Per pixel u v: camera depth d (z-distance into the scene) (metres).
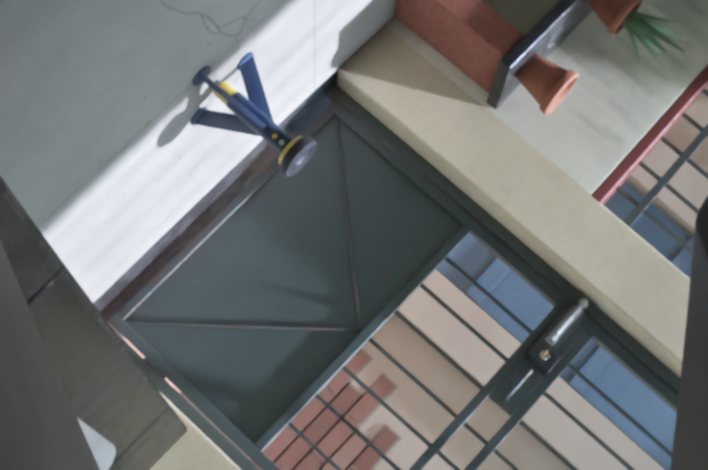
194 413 3.186
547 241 3.298
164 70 2.501
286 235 3.392
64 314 0.577
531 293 5.082
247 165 3.428
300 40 3.040
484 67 3.336
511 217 3.323
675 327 3.226
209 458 3.052
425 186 3.445
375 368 4.961
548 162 3.382
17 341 0.107
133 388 0.786
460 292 5.019
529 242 3.361
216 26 2.555
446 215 3.433
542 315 5.050
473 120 3.418
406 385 4.941
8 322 0.105
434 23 3.356
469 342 4.945
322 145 3.494
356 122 3.507
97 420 0.769
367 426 4.875
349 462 4.815
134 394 0.799
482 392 3.244
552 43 3.401
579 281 3.301
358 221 3.416
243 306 3.315
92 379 0.694
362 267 3.369
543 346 3.260
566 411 3.243
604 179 3.373
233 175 3.389
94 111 2.367
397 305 3.320
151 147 2.747
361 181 3.459
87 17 2.072
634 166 3.441
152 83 2.498
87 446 0.136
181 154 2.937
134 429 0.872
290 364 3.263
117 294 3.300
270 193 3.435
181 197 3.163
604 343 3.303
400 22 3.521
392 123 3.452
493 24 3.225
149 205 3.009
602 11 3.371
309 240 3.390
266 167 3.449
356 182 3.458
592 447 4.809
